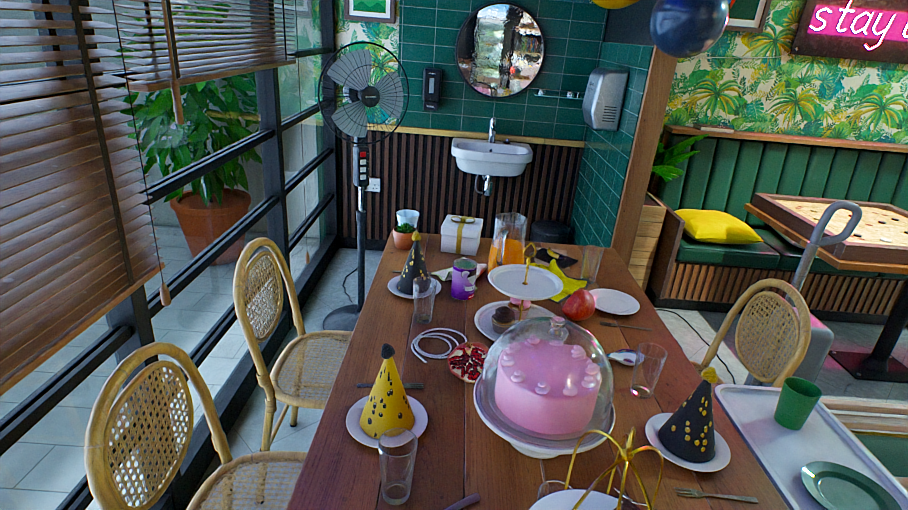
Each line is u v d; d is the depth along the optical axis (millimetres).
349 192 3550
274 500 1227
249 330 1460
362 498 893
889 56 3114
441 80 3217
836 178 3328
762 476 1012
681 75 3205
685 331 3010
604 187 2836
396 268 1742
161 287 1225
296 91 3428
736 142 3266
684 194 3377
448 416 1098
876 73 3180
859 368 2773
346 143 3401
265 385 1538
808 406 1128
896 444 2247
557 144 3370
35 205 885
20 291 871
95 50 1035
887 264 2146
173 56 1243
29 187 884
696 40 1913
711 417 1010
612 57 2878
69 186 980
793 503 959
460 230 1852
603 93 2587
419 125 3333
